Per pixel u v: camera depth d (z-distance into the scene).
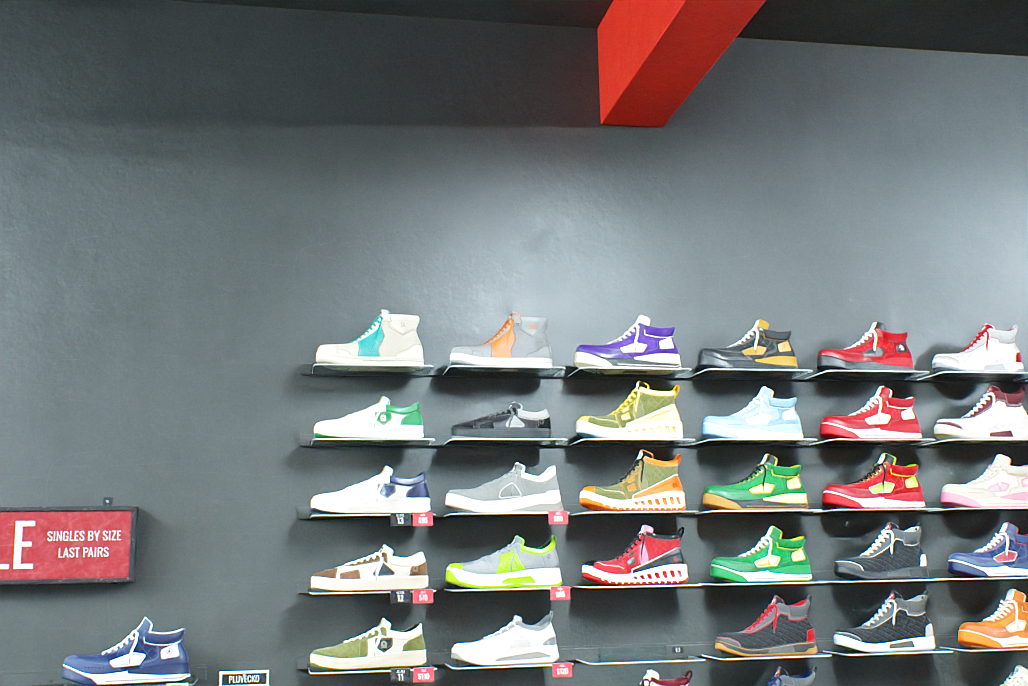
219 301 3.508
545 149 3.784
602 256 3.750
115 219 3.498
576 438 3.610
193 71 3.624
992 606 3.766
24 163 3.481
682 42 3.262
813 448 3.757
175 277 3.498
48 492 3.323
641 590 3.573
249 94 3.642
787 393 3.776
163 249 3.507
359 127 3.686
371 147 3.681
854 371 3.662
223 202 3.565
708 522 3.650
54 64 3.551
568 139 3.804
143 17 3.628
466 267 3.664
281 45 3.690
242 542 3.391
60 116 3.526
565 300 3.701
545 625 3.387
